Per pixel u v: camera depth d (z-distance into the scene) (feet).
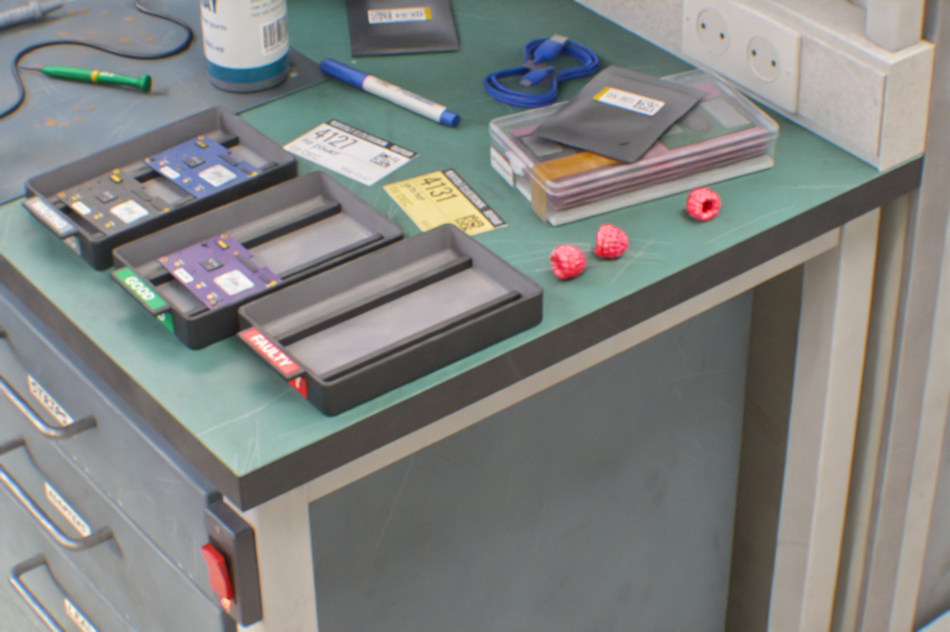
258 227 4.868
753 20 5.203
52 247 4.837
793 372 5.897
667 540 5.722
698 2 5.349
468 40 5.631
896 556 5.960
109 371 4.522
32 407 5.300
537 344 4.539
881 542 5.866
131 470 4.880
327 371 4.369
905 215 5.294
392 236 4.696
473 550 5.213
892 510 5.823
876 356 5.582
